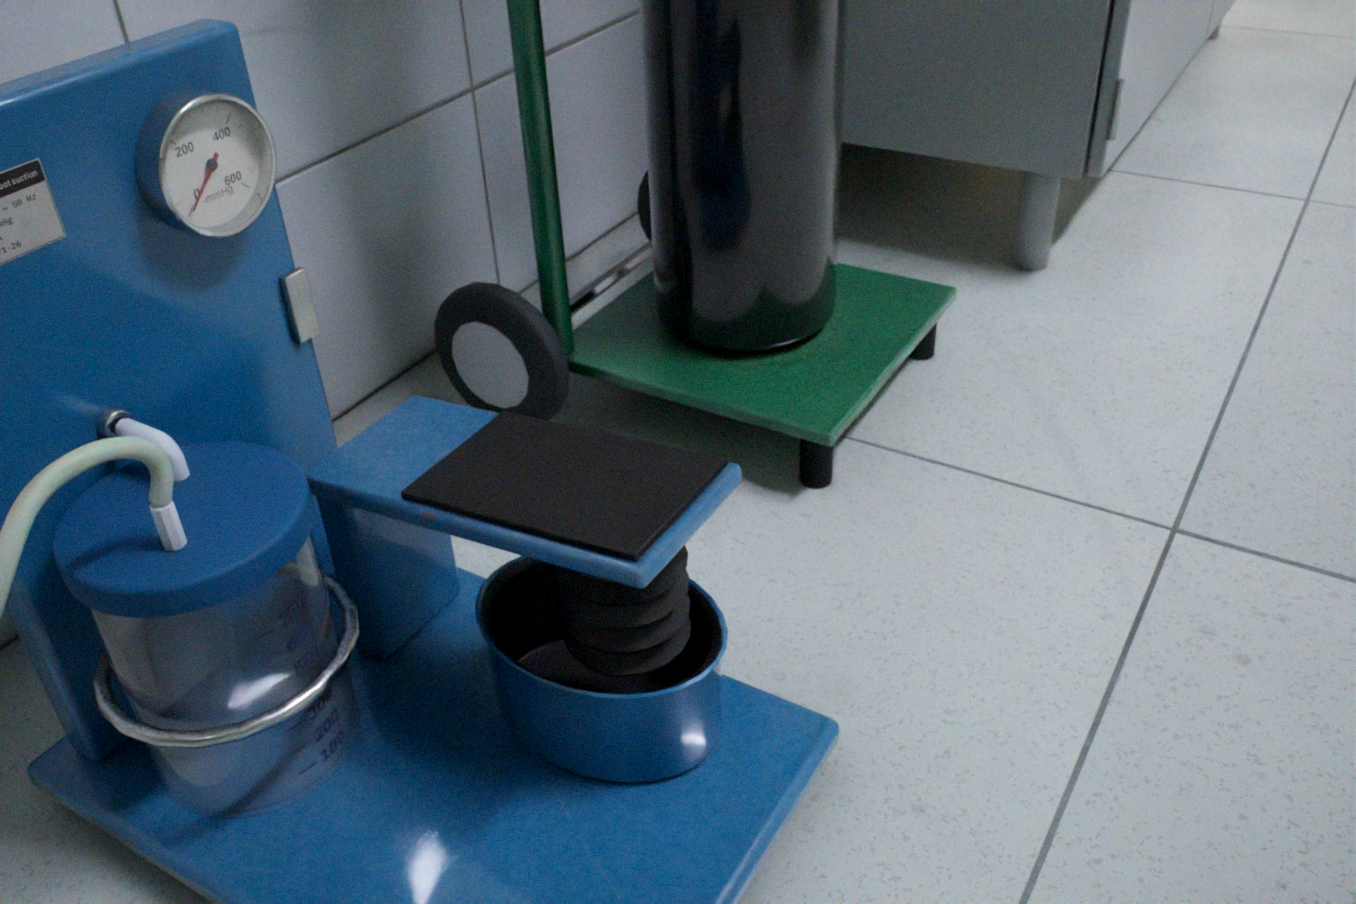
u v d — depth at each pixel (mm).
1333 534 764
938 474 840
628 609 546
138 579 497
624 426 912
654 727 565
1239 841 579
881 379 847
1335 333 973
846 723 654
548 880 546
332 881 551
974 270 1100
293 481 551
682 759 584
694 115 781
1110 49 947
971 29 996
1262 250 1104
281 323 642
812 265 848
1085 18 943
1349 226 1136
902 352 874
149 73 536
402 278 966
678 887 539
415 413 638
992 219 1191
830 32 766
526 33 760
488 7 969
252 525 523
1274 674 668
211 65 563
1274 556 751
